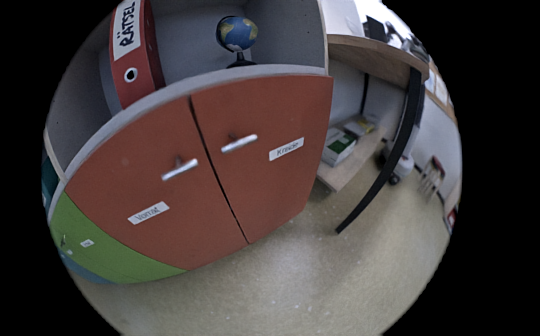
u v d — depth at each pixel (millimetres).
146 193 186
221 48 385
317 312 301
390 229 484
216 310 373
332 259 510
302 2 118
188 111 159
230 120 200
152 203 203
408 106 131
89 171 96
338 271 447
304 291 418
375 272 337
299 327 253
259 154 274
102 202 131
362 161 707
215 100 170
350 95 1044
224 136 211
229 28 193
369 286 290
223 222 354
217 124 193
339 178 641
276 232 697
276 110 231
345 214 687
